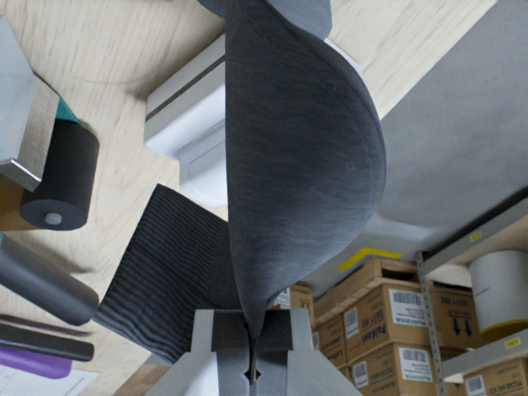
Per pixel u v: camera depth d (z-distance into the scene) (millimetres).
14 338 567
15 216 323
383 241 2457
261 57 155
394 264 2624
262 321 148
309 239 152
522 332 1953
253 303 146
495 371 2085
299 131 149
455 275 2487
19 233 432
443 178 2041
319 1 224
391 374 2396
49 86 296
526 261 2269
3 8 253
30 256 409
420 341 2465
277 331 148
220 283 186
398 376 2356
